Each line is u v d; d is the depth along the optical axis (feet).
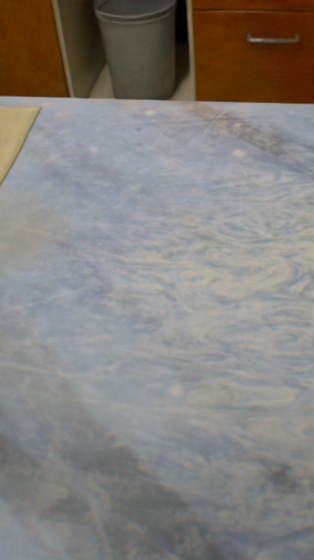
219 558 0.431
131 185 0.937
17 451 0.540
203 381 0.613
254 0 4.814
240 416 0.569
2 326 0.695
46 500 0.490
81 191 0.931
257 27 4.961
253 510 0.472
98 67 6.683
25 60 5.529
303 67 5.121
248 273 0.754
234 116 1.097
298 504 0.472
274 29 4.945
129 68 5.736
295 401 0.578
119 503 0.487
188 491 0.496
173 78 6.112
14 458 0.532
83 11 6.008
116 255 0.801
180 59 6.970
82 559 0.434
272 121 1.073
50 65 5.519
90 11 6.270
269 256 0.778
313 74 5.147
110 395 0.603
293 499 0.477
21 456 0.534
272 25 4.926
